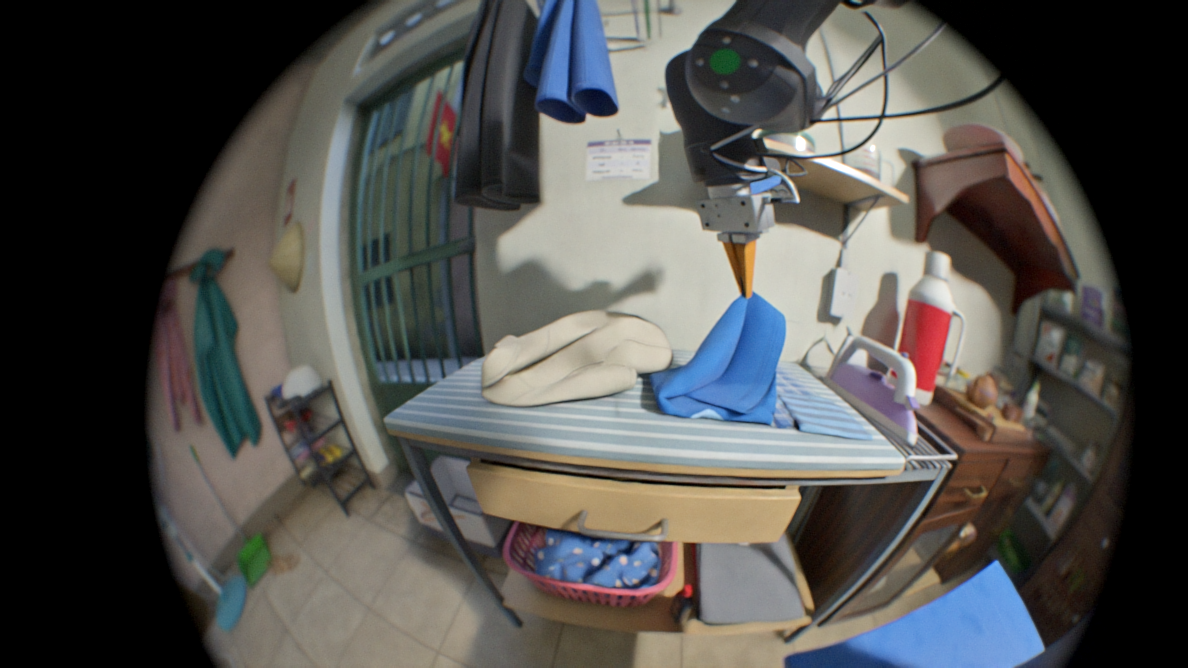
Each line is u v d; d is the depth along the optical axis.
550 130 0.427
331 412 0.936
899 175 0.351
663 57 0.298
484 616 0.706
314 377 0.742
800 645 0.632
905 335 0.470
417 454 0.364
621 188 0.506
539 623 0.728
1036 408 0.371
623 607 0.649
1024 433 0.258
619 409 0.363
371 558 0.750
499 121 0.215
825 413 0.365
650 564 0.682
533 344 0.403
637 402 0.384
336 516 0.858
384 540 0.858
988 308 0.435
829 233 0.495
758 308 0.358
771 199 0.229
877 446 0.295
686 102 0.168
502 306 0.658
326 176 0.351
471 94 0.168
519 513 0.353
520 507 0.346
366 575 0.669
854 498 0.630
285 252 0.409
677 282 0.605
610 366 0.389
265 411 0.630
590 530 0.305
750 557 0.725
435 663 0.490
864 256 0.502
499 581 0.848
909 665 0.076
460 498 1.188
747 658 0.627
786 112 0.108
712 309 0.627
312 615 0.366
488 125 0.209
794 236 0.517
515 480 0.323
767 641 0.672
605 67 0.195
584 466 0.324
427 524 0.916
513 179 0.334
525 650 0.629
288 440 0.830
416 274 2.850
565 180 0.499
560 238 0.571
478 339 0.905
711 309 0.628
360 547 0.772
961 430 0.343
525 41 0.159
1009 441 0.279
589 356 0.417
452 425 0.305
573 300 0.643
